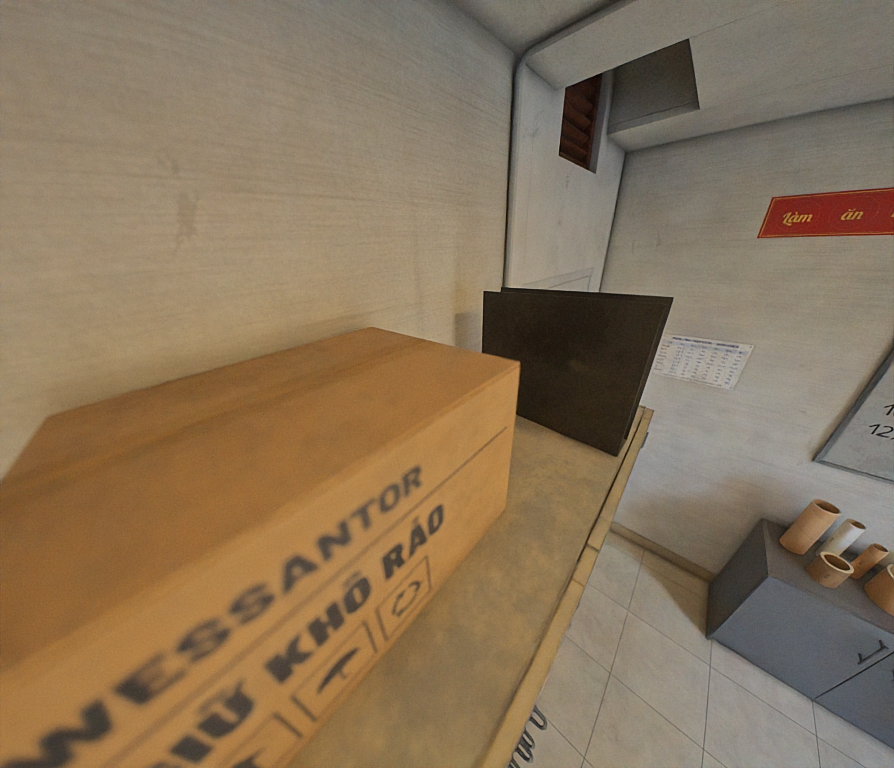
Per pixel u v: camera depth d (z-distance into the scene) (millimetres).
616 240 1471
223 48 282
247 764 167
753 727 1158
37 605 99
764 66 651
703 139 1121
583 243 1223
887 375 979
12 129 207
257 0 288
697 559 1732
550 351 511
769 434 1293
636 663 1410
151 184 275
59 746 93
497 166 657
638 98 983
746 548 1431
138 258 283
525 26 517
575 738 1194
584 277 1375
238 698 148
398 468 195
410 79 442
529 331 530
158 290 302
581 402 499
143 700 111
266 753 177
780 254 1083
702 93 783
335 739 211
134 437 207
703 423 1473
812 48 579
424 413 214
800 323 1107
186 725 129
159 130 268
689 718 1211
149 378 316
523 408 606
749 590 1247
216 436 202
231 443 193
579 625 1586
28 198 223
